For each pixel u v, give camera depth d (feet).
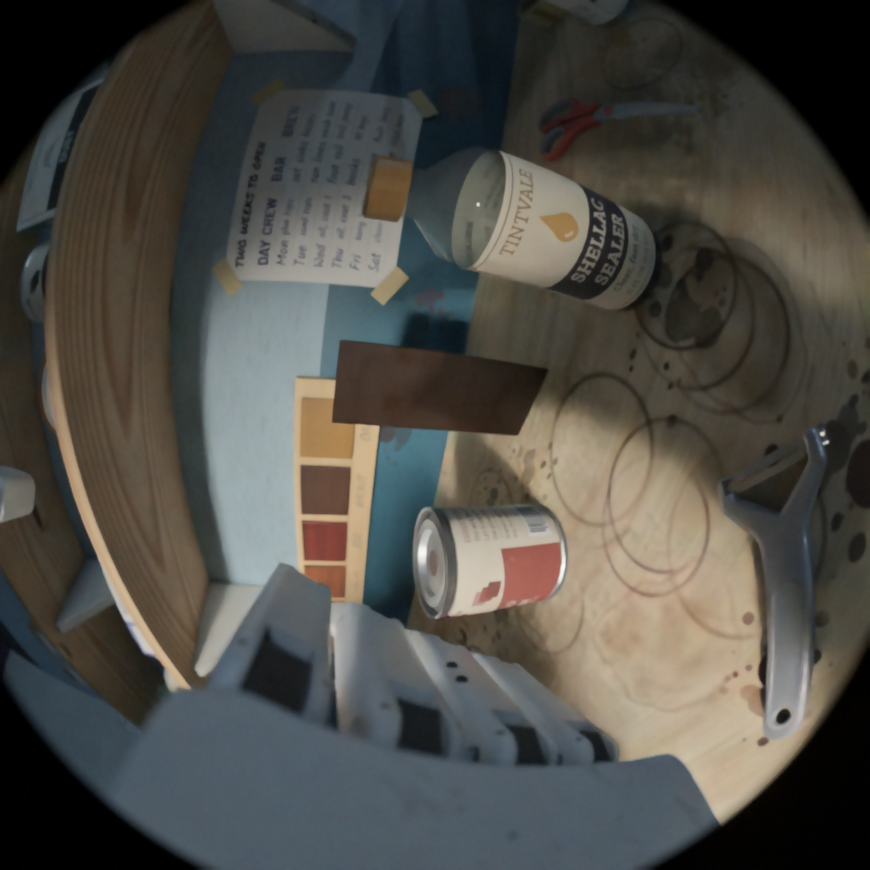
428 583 0.879
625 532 0.629
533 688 0.214
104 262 0.581
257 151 0.959
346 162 1.083
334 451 1.522
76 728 1.412
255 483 1.565
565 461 0.852
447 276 1.394
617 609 0.608
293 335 1.343
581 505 0.777
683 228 0.457
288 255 1.198
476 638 1.233
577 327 0.814
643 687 0.471
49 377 0.477
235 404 1.390
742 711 0.234
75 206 0.357
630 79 0.421
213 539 1.630
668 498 0.532
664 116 0.389
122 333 0.783
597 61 0.490
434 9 0.709
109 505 0.752
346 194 1.147
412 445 1.687
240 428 1.439
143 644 1.042
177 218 0.950
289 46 0.684
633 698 0.484
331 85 0.887
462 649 0.256
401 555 1.968
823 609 0.173
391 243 1.279
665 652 0.454
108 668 1.269
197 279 1.128
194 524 1.565
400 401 0.916
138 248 0.746
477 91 1.018
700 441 0.472
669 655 0.442
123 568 0.786
